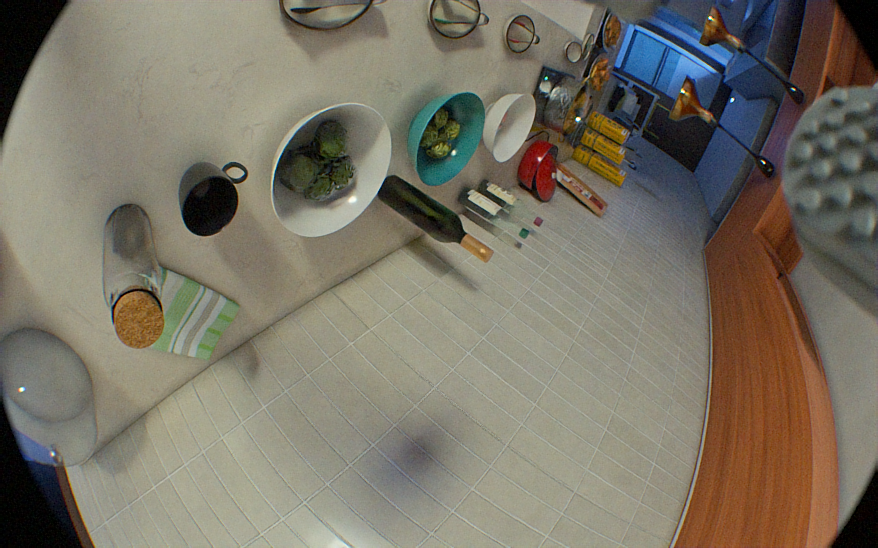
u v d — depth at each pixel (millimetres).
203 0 159
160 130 234
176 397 448
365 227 766
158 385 401
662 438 662
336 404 586
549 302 956
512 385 720
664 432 676
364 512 438
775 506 174
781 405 369
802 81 488
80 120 99
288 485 430
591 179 1879
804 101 505
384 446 549
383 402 619
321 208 543
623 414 708
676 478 563
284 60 334
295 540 349
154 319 206
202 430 430
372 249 849
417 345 743
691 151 4132
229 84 288
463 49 610
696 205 2558
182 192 270
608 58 1359
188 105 252
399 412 611
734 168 2153
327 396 594
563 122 1116
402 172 750
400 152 696
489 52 684
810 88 419
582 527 469
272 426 505
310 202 526
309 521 390
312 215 524
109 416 264
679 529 421
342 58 412
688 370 872
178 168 293
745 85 1715
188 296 401
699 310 1166
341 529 398
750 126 1870
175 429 396
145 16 102
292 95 390
